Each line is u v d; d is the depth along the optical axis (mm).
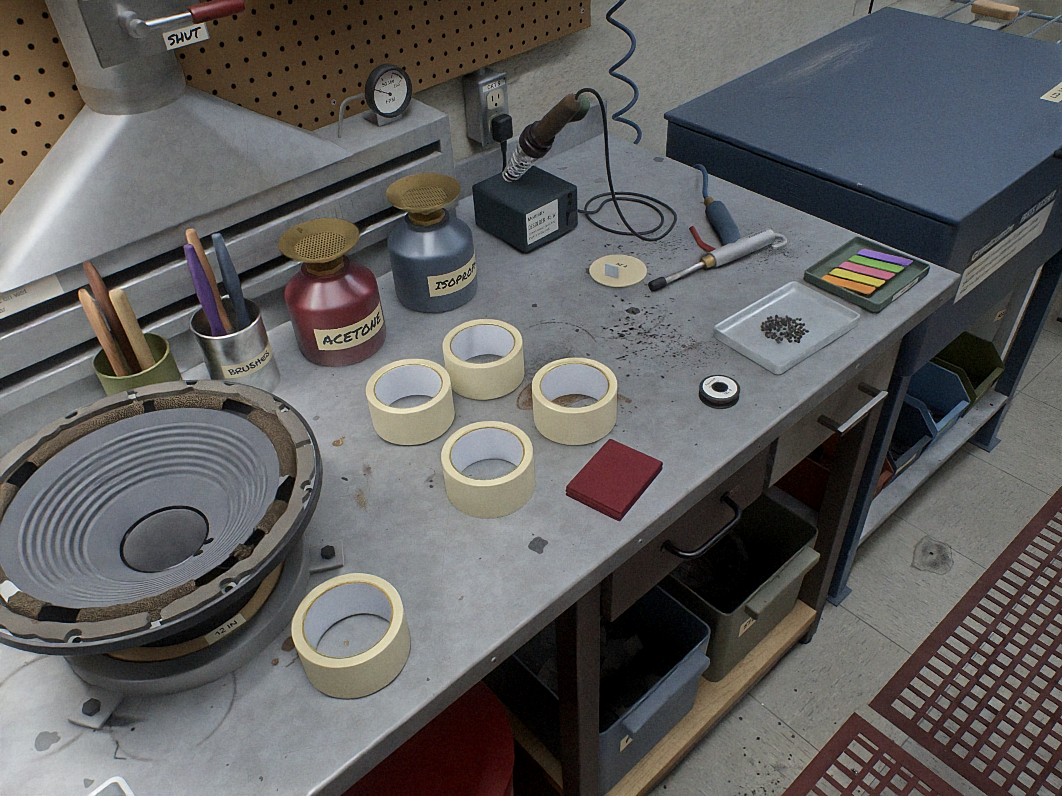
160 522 827
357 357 1120
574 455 985
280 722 760
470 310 1204
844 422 1266
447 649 806
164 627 676
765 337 1123
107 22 862
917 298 1177
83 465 841
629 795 1466
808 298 1181
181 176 991
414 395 1076
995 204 1334
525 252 1308
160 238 1013
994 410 2058
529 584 856
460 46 1310
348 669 741
